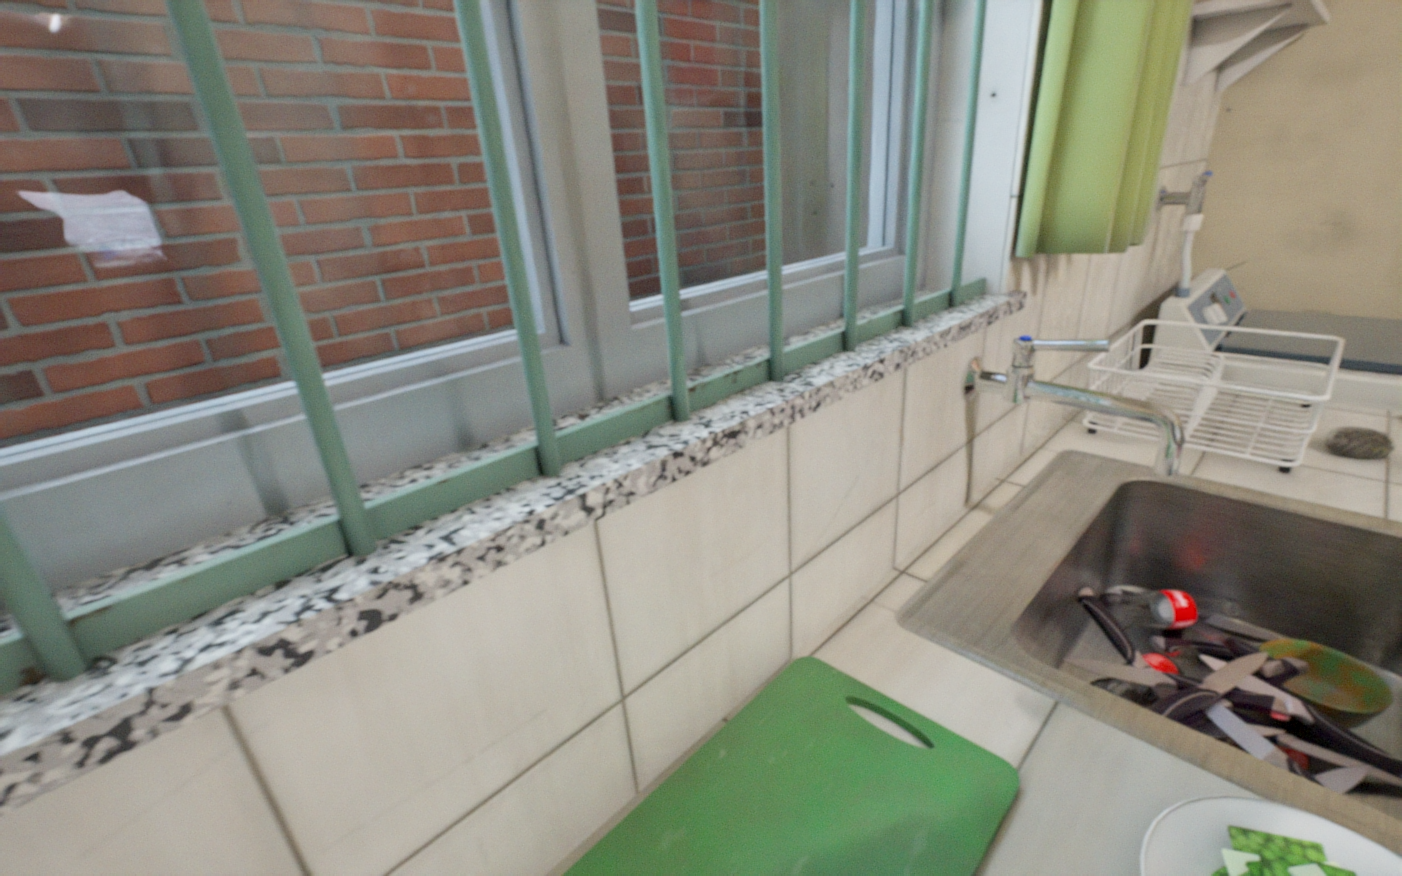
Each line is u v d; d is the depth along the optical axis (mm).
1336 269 1464
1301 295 1520
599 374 511
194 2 228
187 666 251
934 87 770
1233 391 1144
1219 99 1491
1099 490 890
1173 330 1293
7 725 228
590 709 440
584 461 409
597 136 459
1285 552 829
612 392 525
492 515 350
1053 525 815
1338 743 664
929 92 764
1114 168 699
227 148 245
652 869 436
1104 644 865
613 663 446
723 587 519
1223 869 412
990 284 812
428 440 423
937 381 721
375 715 327
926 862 428
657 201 403
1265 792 466
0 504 288
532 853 433
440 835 374
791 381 533
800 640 634
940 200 822
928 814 459
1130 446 1017
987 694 571
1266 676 699
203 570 280
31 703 238
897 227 811
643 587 450
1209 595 903
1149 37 683
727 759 513
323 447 294
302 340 277
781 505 552
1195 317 1286
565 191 452
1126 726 526
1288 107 1434
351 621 290
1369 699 713
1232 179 1539
